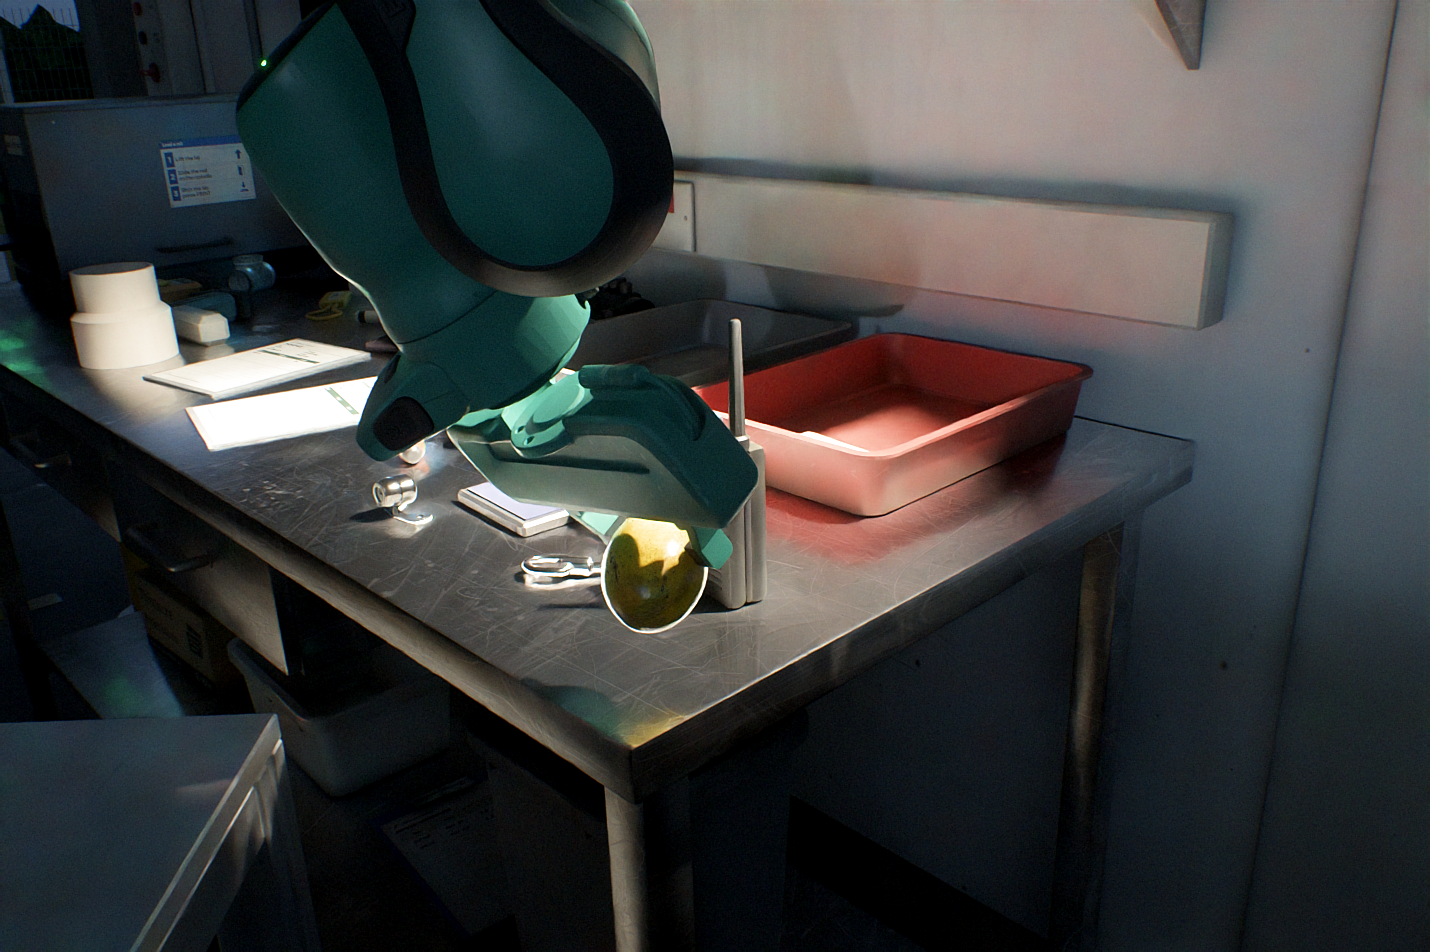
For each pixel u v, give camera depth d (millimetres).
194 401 1334
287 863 648
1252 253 1030
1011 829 1419
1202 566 1144
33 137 1811
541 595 829
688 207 1460
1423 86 903
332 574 892
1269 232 1015
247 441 1184
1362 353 986
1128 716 1253
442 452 1134
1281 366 1038
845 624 773
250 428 1215
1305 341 1017
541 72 396
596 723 670
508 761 1234
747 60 1400
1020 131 1163
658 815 719
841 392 1235
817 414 1195
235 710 2030
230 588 1152
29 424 1606
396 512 976
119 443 1225
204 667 2075
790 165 1395
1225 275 1041
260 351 1535
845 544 895
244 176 2048
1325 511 1043
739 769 1212
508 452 649
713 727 689
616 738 656
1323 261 989
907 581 830
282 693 1767
